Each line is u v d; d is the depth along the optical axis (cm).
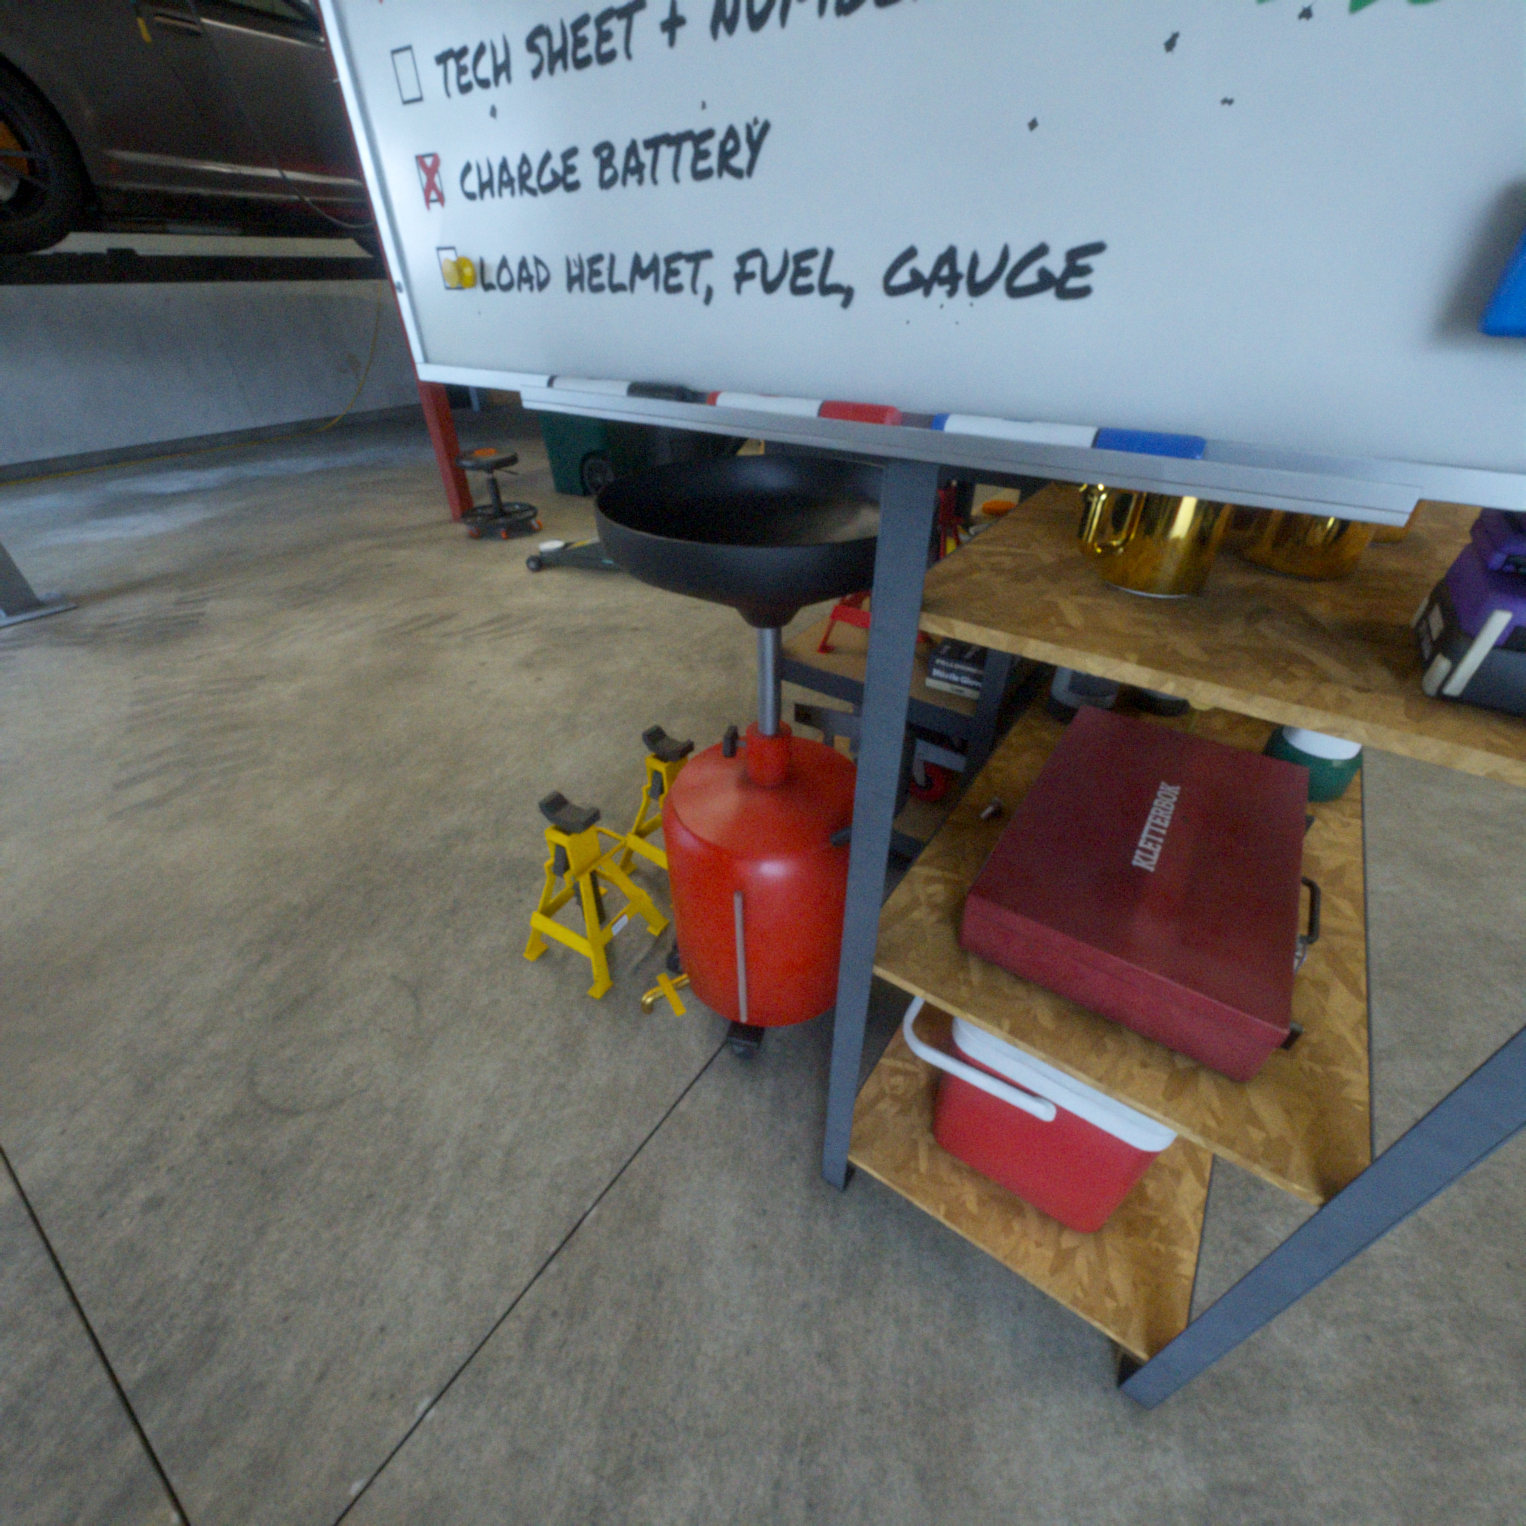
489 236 51.5
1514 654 35.5
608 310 48.7
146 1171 106.6
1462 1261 96.2
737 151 38.6
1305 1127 58.1
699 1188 104.6
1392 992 132.5
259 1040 125.0
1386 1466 79.6
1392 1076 118.6
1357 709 37.7
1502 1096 41.6
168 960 139.6
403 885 156.7
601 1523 76.3
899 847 143.5
